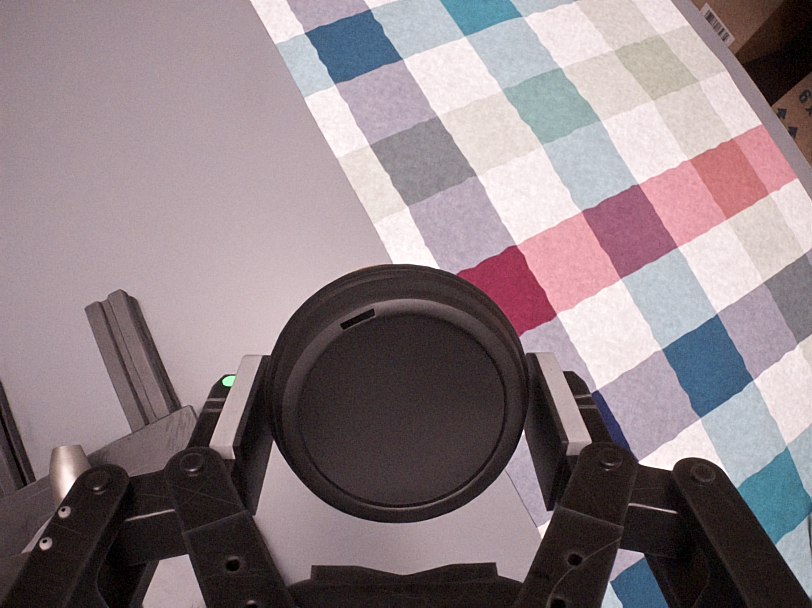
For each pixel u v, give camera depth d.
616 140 0.446
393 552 0.360
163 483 0.108
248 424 0.121
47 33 0.430
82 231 0.391
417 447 0.130
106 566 0.104
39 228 0.388
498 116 0.442
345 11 0.455
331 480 0.130
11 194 0.392
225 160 0.415
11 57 0.422
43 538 0.087
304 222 0.409
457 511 0.370
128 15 0.440
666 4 0.495
